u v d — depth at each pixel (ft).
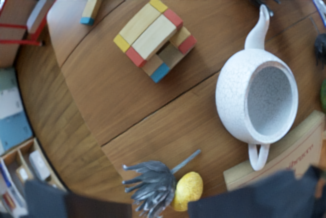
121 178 3.880
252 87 0.617
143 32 0.495
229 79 0.479
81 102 0.771
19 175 2.470
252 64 0.394
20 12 1.828
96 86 0.736
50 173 4.121
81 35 0.676
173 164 0.786
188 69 0.662
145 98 0.719
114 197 4.167
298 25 0.469
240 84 0.421
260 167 0.479
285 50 0.548
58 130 3.859
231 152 0.730
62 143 3.961
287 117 0.447
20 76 3.721
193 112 0.706
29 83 3.681
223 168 0.758
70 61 0.721
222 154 0.739
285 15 0.481
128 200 4.101
